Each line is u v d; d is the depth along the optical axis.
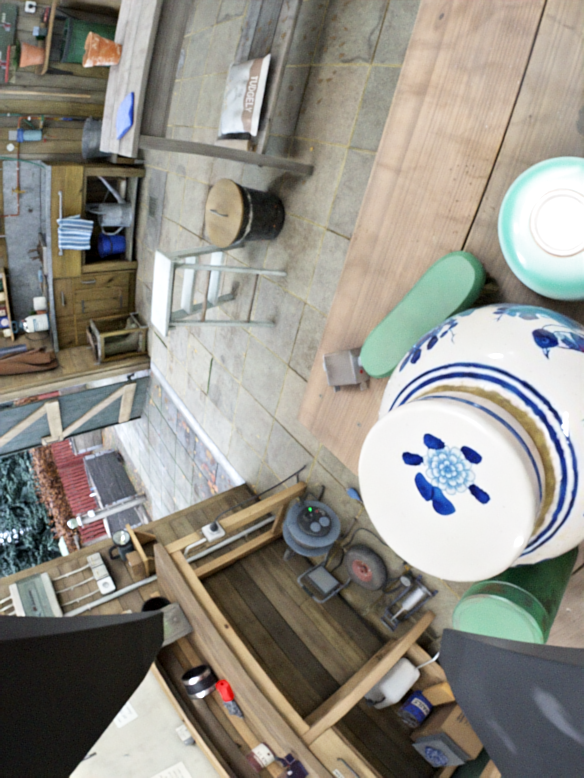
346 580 1.891
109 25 1.937
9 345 3.033
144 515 5.129
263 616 1.743
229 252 2.050
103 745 1.010
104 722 0.054
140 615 0.077
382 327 0.390
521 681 0.050
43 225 2.820
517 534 0.152
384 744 1.262
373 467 0.217
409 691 1.445
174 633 1.290
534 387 0.176
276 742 1.012
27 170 2.460
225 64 1.697
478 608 0.256
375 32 1.026
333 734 0.957
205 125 1.970
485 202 0.314
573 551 0.292
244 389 2.235
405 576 1.487
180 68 2.060
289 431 1.981
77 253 2.777
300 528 1.780
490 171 0.301
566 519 0.170
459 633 0.077
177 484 3.666
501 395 0.185
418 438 0.188
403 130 0.355
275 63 1.114
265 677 1.112
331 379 0.497
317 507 1.771
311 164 1.446
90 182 2.919
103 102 2.533
